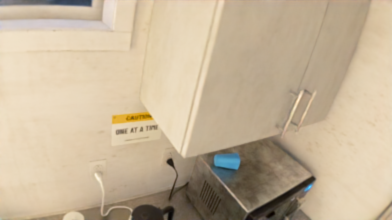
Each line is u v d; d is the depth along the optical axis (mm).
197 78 482
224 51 454
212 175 919
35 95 590
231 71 493
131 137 861
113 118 777
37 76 569
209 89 486
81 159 788
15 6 554
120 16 608
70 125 701
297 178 970
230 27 431
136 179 997
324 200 1041
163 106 630
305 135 1145
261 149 1136
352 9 663
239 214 789
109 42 630
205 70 458
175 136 584
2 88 522
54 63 581
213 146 597
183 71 527
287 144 1249
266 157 1080
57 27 543
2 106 543
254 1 428
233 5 408
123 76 722
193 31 481
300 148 1175
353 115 909
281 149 1173
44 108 624
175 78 562
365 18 760
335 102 987
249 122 631
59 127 682
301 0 499
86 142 766
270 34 500
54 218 812
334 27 645
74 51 597
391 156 749
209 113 524
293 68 620
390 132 756
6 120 568
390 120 755
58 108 651
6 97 540
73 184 822
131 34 653
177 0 527
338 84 885
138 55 713
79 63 623
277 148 1174
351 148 921
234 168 938
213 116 536
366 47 824
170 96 591
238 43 463
